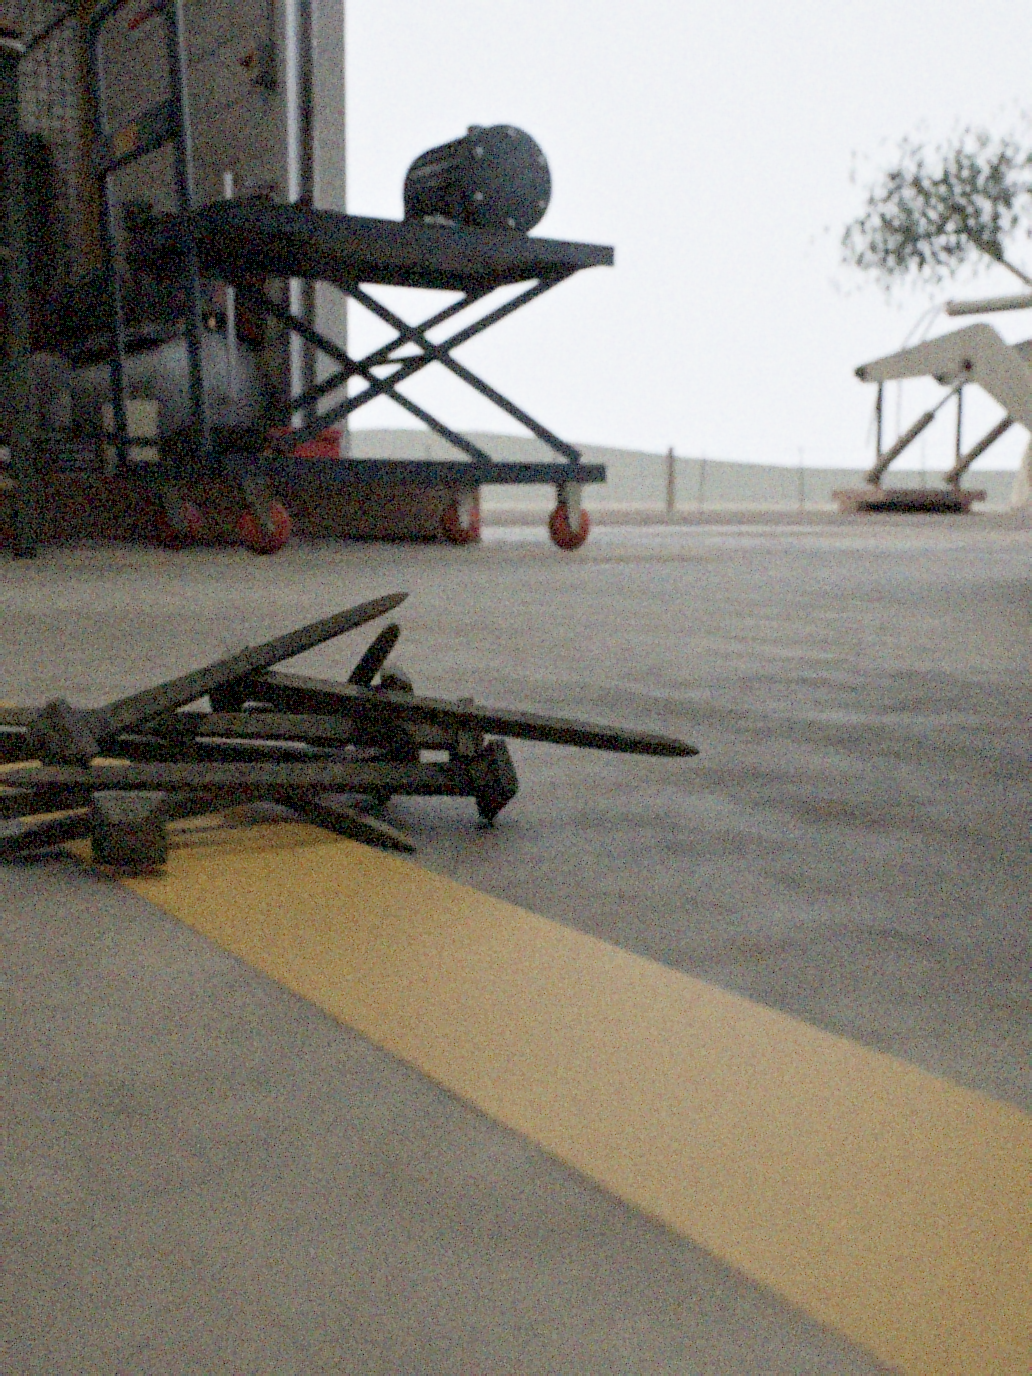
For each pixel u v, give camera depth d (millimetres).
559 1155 218
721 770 538
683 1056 257
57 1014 279
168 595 1535
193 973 304
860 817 458
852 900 362
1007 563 2472
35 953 317
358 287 2769
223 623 1183
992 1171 213
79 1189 208
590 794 493
